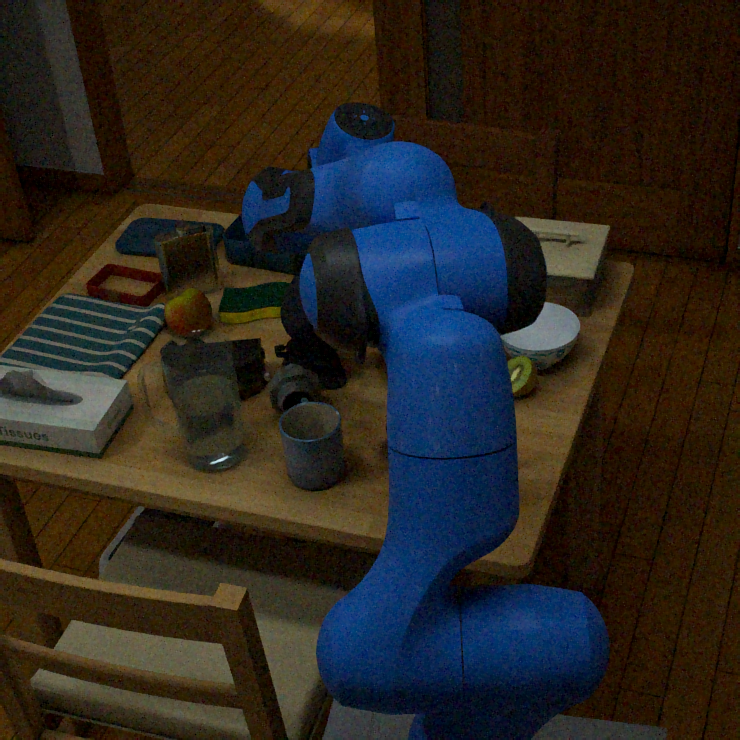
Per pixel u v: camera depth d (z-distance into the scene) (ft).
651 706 7.480
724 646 7.781
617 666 7.724
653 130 10.466
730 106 10.111
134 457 5.988
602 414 7.404
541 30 10.285
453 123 7.714
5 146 11.510
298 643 6.105
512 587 3.797
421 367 3.492
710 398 9.600
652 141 10.526
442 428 3.492
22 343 6.747
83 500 9.241
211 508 5.723
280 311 6.264
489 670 3.649
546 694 3.677
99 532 8.969
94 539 8.918
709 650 7.766
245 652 4.943
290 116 13.765
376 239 3.700
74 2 11.544
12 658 5.581
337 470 5.699
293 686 5.907
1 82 12.375
